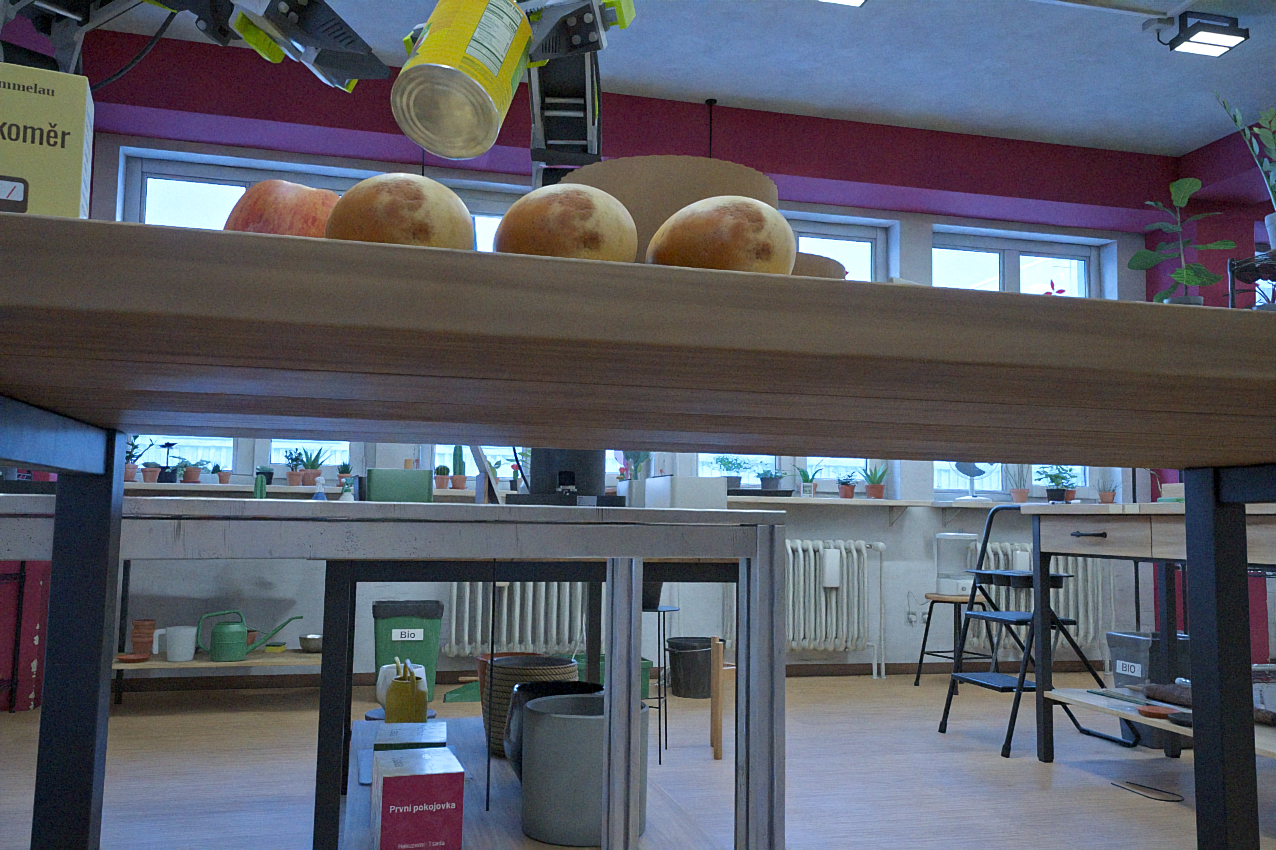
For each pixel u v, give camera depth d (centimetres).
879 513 570.3
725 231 46.5
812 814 291.0
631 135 510.3
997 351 43.5
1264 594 578.5
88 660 82.0
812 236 590.6
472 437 87.0
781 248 47.1
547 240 45.4
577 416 67.8
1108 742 398.3
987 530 419.9
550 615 509.7
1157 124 541.2
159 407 66.6
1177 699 339.9
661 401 58.4
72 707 81.5
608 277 39.7
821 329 41.7
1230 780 106.4
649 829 205.7
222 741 373.0
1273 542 274.2
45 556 87.0
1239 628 108.2
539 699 214.0
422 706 289.6
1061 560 574.3
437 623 456.5
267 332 38.5
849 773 339.4
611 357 42.9
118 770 330.1
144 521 90.6
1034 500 610.1
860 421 68.2
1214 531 108.5
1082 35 444.8
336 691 174.4
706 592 542.8
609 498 123.2
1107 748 387.4
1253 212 597.2
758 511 119.8
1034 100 512.3
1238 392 50.7
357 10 432.5
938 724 426.0
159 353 44.0
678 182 57.1
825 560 535.7
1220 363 46.2
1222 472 108.3
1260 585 578.3
